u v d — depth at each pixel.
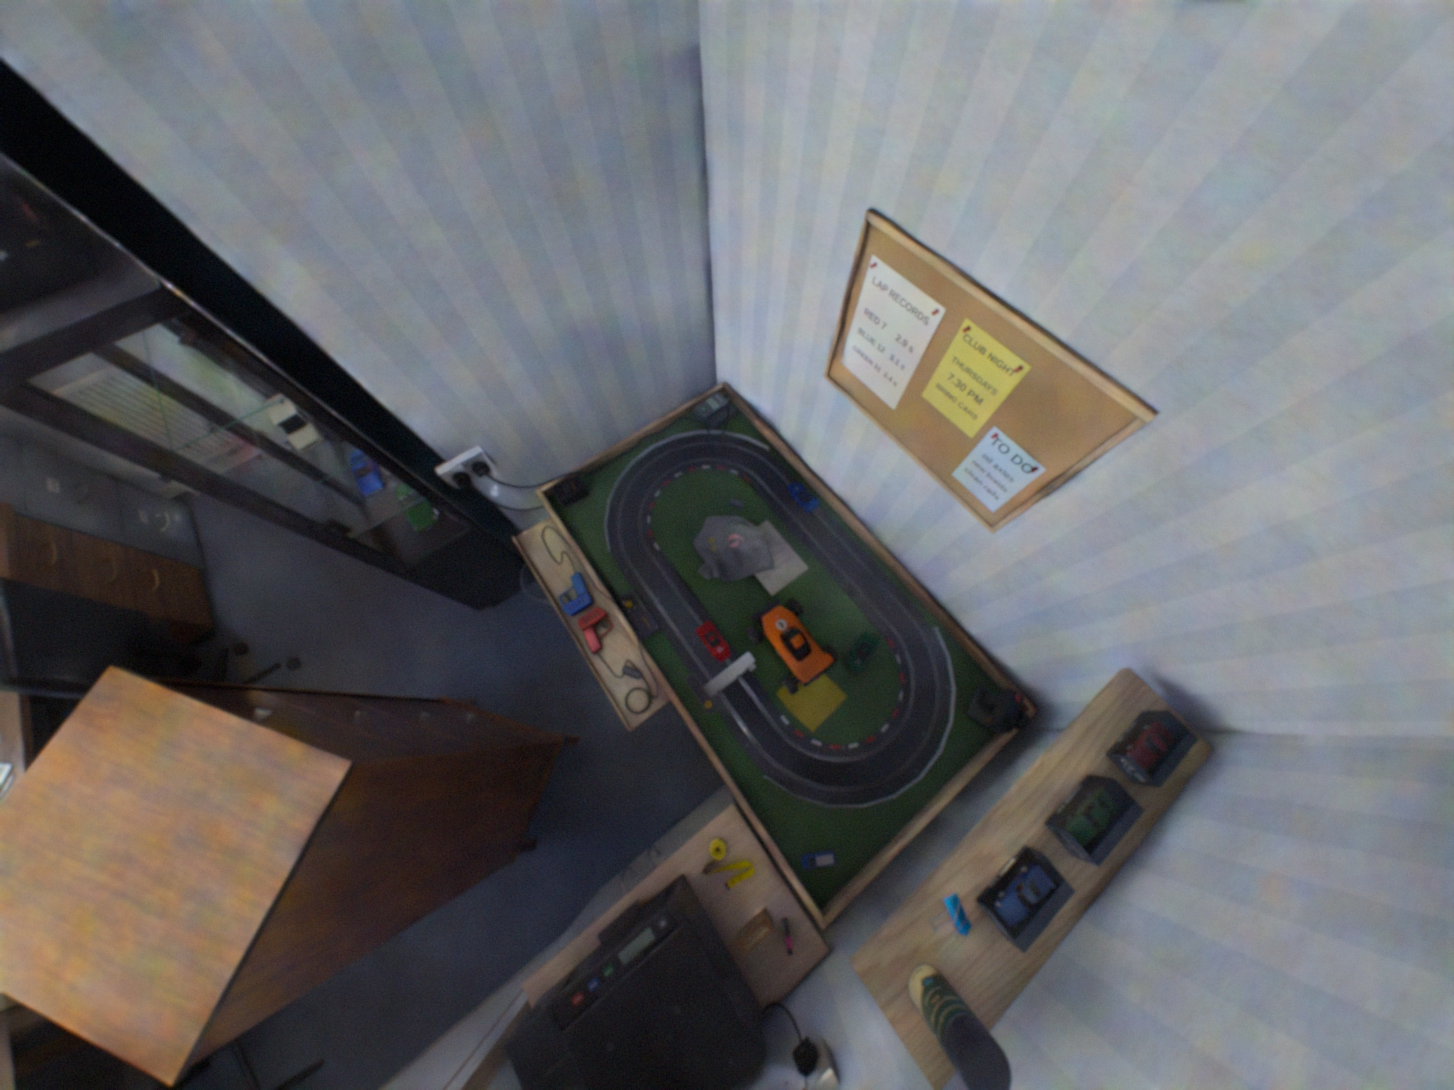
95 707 0.801
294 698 1.123
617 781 1.854
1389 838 0.503
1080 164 0.534
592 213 1.030
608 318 1.278
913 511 1.235
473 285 0.991
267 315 0.811
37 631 1.239
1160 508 0.689
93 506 1.885
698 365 1.683
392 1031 1.537
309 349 0.892
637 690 1.330
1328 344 0.452
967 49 0.557
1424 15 0.315
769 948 1.075
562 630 2.107
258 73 0.605
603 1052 0.868
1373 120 0.358
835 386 1.174
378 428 1.106
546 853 1.752
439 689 1.999
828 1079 0.752
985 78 0.560
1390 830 0.509
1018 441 0.819
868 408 1.121
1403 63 0.333
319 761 0.767
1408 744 0.572
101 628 1.411
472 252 0.940
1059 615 1.000
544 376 1.295
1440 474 0.437
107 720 0.792
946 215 0.702
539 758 1.589
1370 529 0.503
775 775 1.219
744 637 1.378
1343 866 0.513
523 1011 1.023
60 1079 1.319
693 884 1.126
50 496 1.747
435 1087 0.924
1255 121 0.410
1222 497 0.611
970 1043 0.516
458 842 1.205
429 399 1.131
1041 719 1.294
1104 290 0.588
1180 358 0.563
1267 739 0.737
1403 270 0.388
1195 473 0.622
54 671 1.214
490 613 2.139
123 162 0.591
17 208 0.646
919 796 1.205
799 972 1.056
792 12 0.710
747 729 1.265
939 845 1.167
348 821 0.810
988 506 0.973
